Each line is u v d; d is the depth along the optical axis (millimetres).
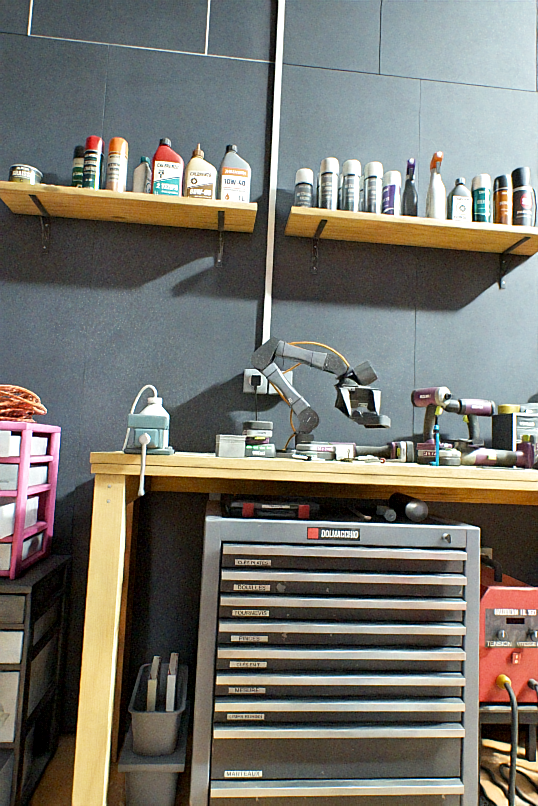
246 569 1281
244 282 2030
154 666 1596
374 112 2138
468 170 2156
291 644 1385
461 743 1296
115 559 1272
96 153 1840
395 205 1971
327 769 1259
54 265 1968
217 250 2024
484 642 1423
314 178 2091
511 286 2132
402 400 2051
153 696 1502
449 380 2075
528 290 2138
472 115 2178
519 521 2055
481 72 2198
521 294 2134
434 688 1298
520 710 1402
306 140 2101
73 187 1795
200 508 1945
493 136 2179
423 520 1492
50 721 1740
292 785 1234
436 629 1285
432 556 1299
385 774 1270
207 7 2108
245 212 1873
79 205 1876
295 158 2091
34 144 1998
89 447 1926
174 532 1930
